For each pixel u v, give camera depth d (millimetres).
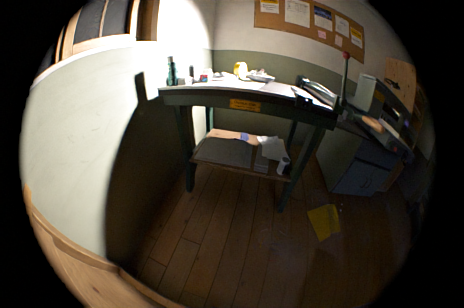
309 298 360
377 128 220
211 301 434
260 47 1128
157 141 832
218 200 1067
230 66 1364
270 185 1205
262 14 821
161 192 965
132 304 138
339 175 938
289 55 1092
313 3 464
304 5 546
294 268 594
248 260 682
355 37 513
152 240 728
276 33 958
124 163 570
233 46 1190
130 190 630
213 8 831
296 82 1180
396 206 647
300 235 797
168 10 408
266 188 1177
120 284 233
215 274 598
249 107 572
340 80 1026
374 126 234
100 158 409
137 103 575
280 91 614
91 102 299
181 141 864
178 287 488
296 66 1150
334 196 1057
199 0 569
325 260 580
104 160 435
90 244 274
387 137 381
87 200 326
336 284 366
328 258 585
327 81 1113
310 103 446
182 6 477
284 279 540
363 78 532
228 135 1264
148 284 446
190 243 762
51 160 138
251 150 1076
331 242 689
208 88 541
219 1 773
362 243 559
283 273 579
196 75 791
